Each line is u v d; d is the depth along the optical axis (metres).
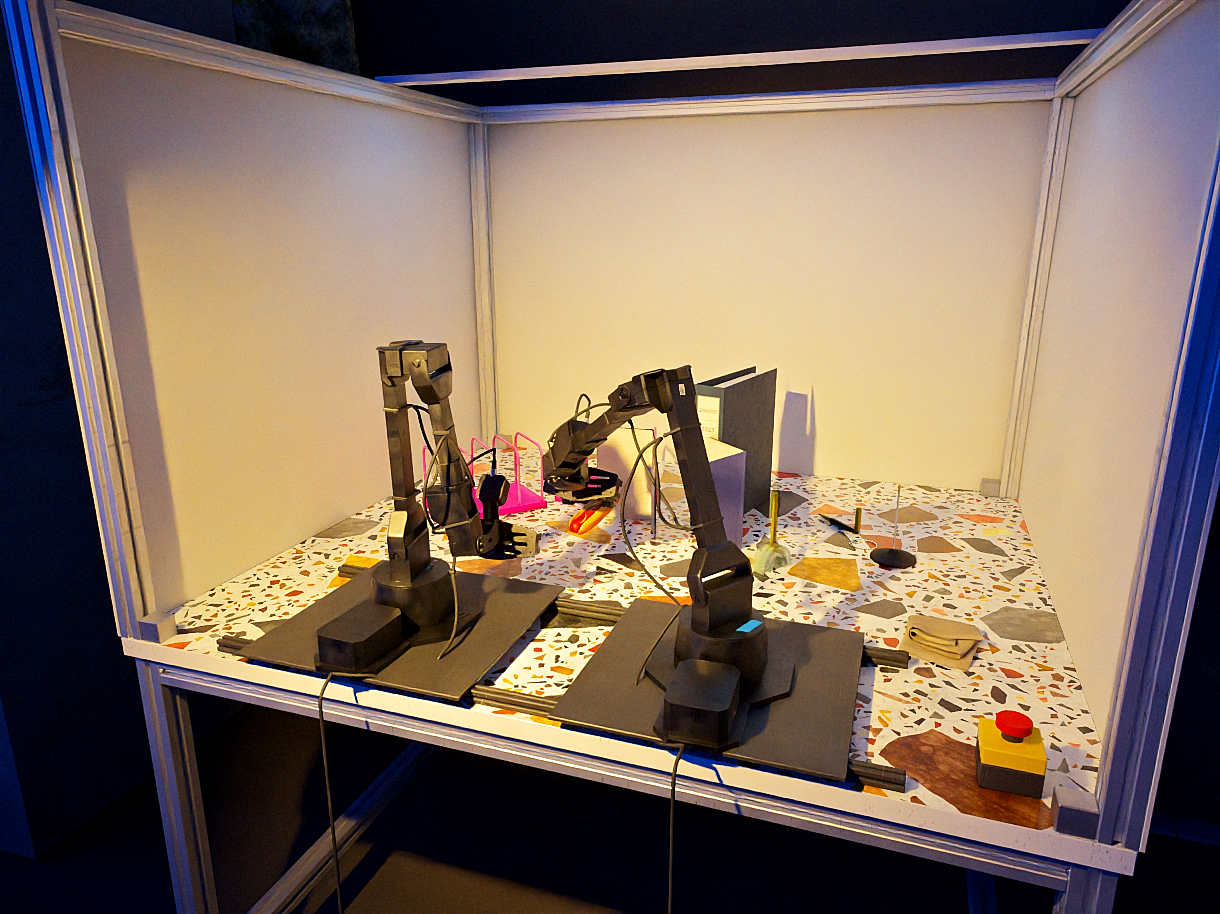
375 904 2.027
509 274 2.369
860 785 1.015
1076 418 1.441
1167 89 1.092
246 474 1.605
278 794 2.411
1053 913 1.015
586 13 2.264
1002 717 1.014
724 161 2.097
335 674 1.188
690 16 2.183
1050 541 1.566
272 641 1.304
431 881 2.095
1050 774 1.037
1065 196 1.782
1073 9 1.921
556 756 1.169
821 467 2.215
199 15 2.405
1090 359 1.378
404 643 1.278
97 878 2.115
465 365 2.359
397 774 2.122
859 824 1.039
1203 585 2.142
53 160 1.164
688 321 2.233
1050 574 1.536
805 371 2.164
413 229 2.057
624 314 2.287
